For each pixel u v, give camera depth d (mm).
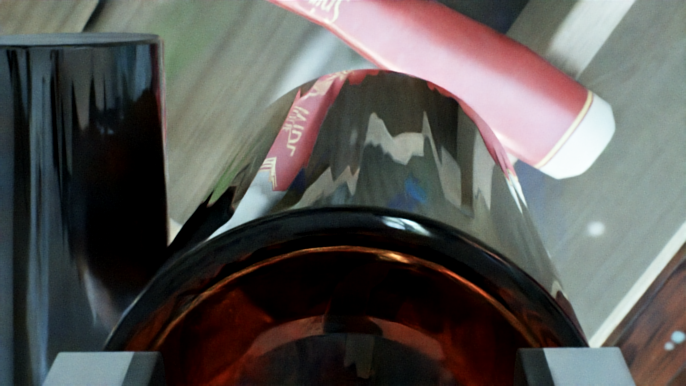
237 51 473
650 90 482
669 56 477
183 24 469
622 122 486
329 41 472
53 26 469
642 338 1617
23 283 227
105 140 226
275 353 129
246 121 483
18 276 227
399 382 120
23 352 228
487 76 430
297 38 472
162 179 234
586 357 118
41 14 467
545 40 442
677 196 498
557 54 441
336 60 475
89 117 224
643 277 511
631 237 504
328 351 126
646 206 499
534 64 432
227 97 480
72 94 223
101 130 225
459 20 427
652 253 507
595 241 505
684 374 1637
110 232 227
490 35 429
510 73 430
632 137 489
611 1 434
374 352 126
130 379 115
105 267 228
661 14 471
